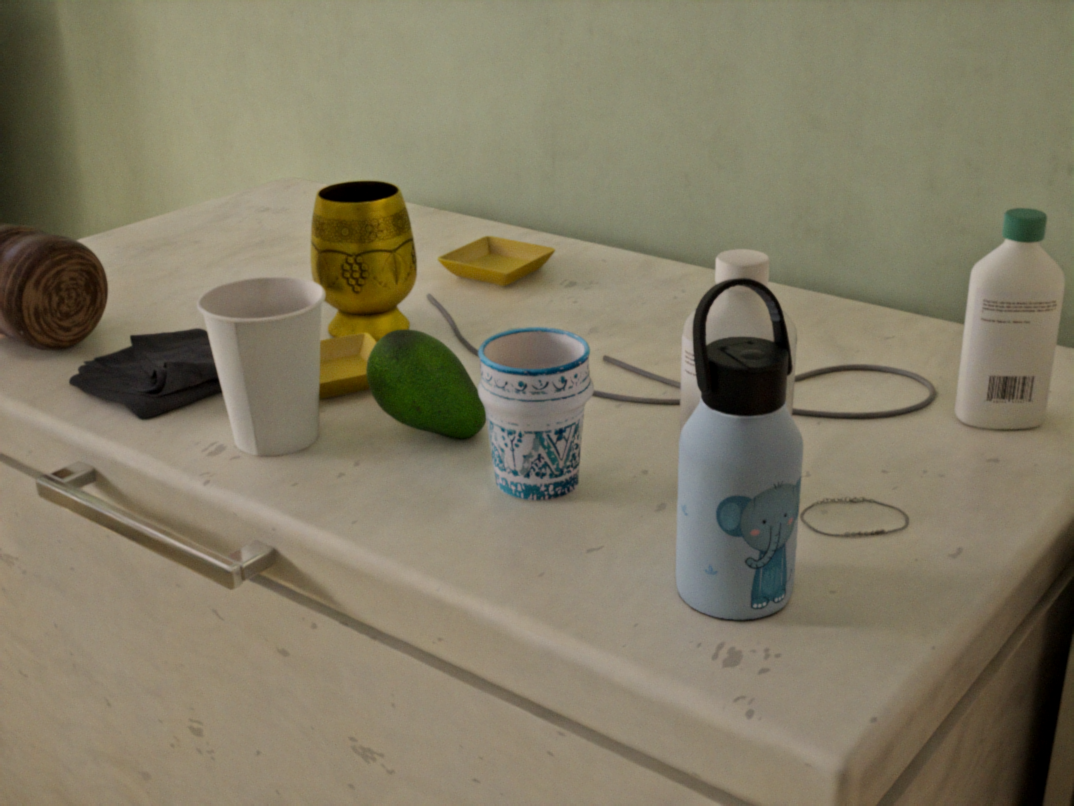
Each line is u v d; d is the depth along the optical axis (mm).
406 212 1166
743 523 757
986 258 972
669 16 1370
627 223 1493
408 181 1678
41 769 1301
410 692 885
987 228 1242
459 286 1309
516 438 898
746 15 1317
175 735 1108
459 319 1230
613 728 766
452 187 1636
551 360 942
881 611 793
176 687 1079
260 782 1048
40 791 1321
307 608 926
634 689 746
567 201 1534
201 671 1045
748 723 707
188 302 1283
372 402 1070
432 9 1559
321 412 1055
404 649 879
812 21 1277
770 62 1319
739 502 752
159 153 1971
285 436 983
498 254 1375
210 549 967
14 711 1293
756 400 738
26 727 1289
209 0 1790
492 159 1581
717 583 777
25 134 2171
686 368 877
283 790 1031
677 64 1384
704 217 1428
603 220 1512
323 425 1034
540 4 1463
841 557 848
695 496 765
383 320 1188
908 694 725
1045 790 950
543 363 945
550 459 905
